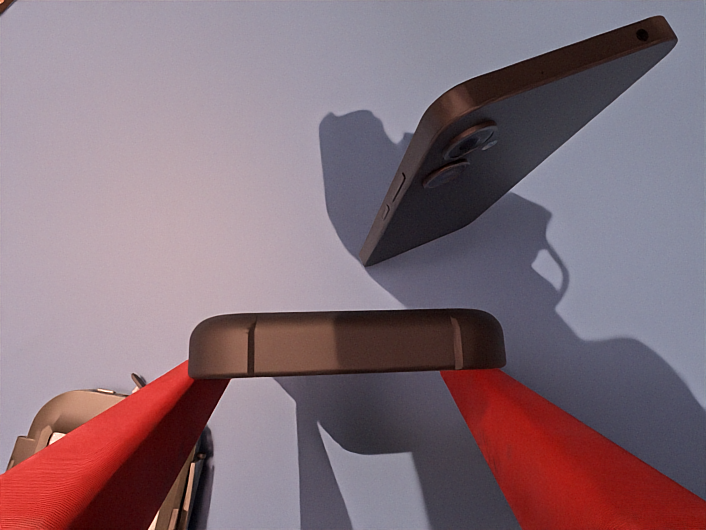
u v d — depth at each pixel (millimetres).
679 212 292
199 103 276
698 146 306
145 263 250
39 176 255
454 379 146
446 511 236
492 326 101
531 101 111
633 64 117
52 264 245
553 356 261
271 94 282
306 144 277
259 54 288
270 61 287
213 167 267
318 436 238
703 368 269
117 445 83
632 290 276
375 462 238
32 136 260
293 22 296
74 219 252
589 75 110
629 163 297
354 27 300
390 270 263
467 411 131
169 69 279
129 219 255
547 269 274
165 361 239
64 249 247
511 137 133
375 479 236
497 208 280
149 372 237
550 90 109
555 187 287
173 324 244
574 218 284
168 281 249
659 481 73
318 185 271
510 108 109
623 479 73
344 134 281
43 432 208
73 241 249
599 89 125
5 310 237
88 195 255
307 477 233
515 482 96
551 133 148
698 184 299
